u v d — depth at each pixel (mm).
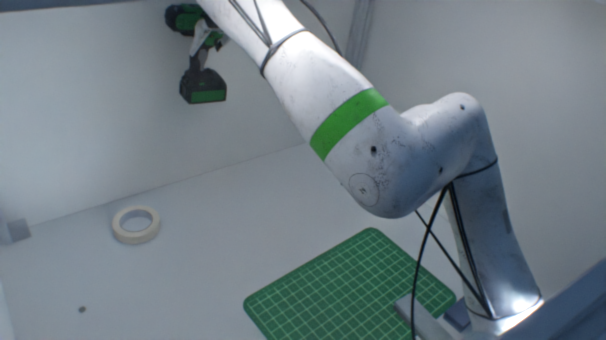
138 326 989
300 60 638
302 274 1143
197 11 1010
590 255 1036
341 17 1370
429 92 1280
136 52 1072
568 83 972
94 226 1193
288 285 1112
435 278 1181
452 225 791
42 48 955
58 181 1144
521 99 1066
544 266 1138
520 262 772
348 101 612
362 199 619
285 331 1015
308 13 1292
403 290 1139
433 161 612
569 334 237
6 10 438
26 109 1004
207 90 1114
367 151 597
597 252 1022
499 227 752
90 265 1098
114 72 1069
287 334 1010
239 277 1117
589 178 991
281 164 1483
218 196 1333
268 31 646
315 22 1324
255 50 678
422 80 1289
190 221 1244
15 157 1050
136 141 1206
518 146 1105
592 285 253
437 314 1095
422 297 1129
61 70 1000
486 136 726
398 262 1209
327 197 1383
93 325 980
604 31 892
